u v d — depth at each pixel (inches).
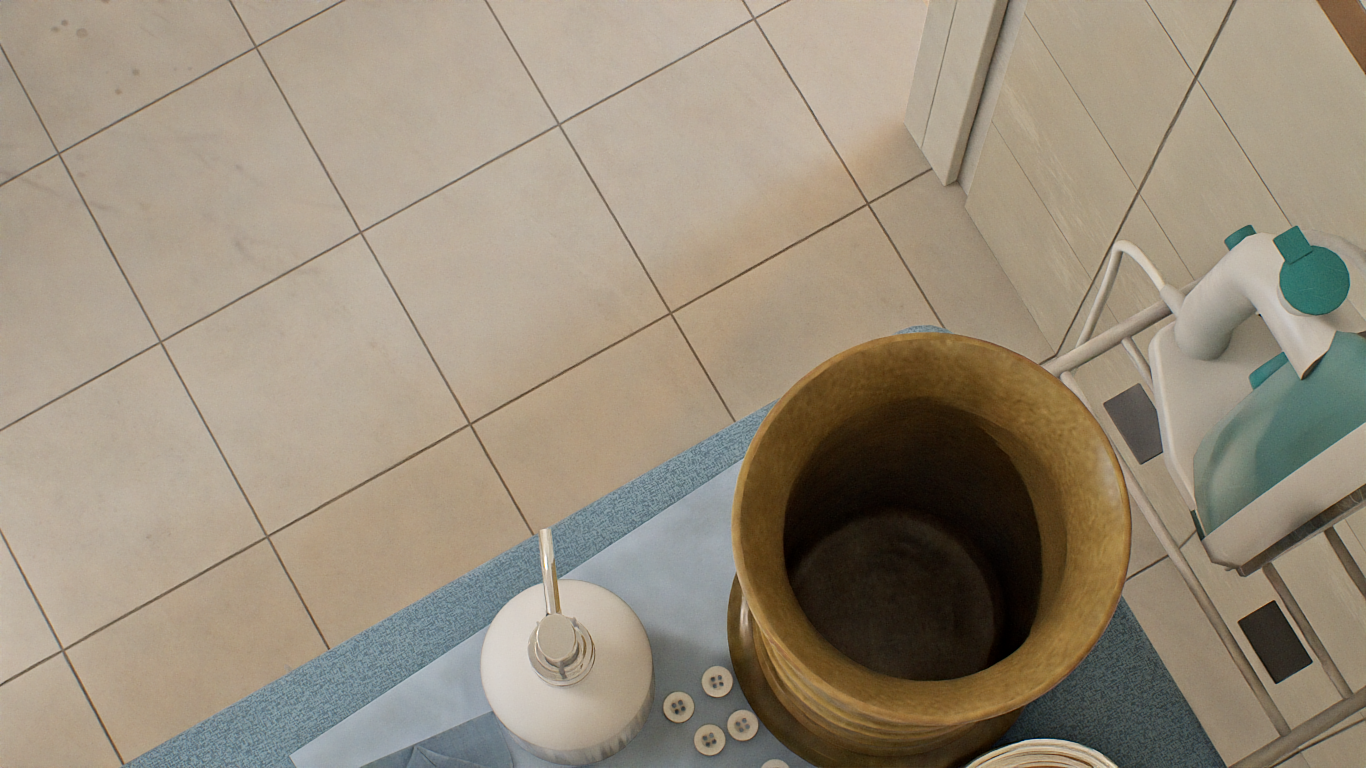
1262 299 54.95
